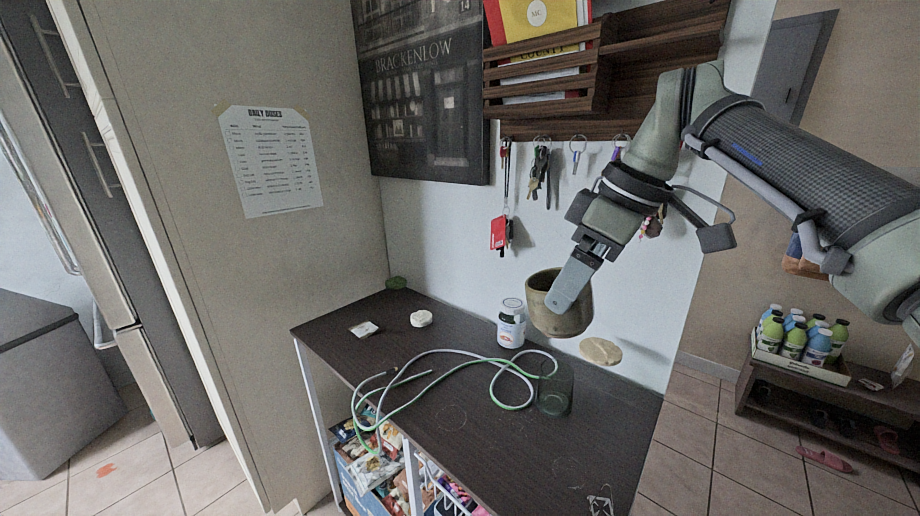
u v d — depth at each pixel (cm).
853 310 140.6
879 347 138.6
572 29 50.0
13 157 109.0
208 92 71.5
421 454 88.1
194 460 140.1
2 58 84.2
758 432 148.8
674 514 117.2
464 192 87.0
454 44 71.6
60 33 86.7
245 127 78.1
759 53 43.8
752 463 134.8
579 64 50.8
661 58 50.0
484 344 82.1
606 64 52.2
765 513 116.8
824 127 131.0
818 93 129.5
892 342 135.7
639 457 52.4
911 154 119.1
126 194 103.1
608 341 65.6
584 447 54.3
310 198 94.2
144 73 63.4
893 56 115.6
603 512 44.8
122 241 108.8
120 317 112.8
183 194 72.1
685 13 46.7
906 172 119.9
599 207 29.5
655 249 59.6
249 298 87.7
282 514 119.1
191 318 79.0
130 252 110.9
